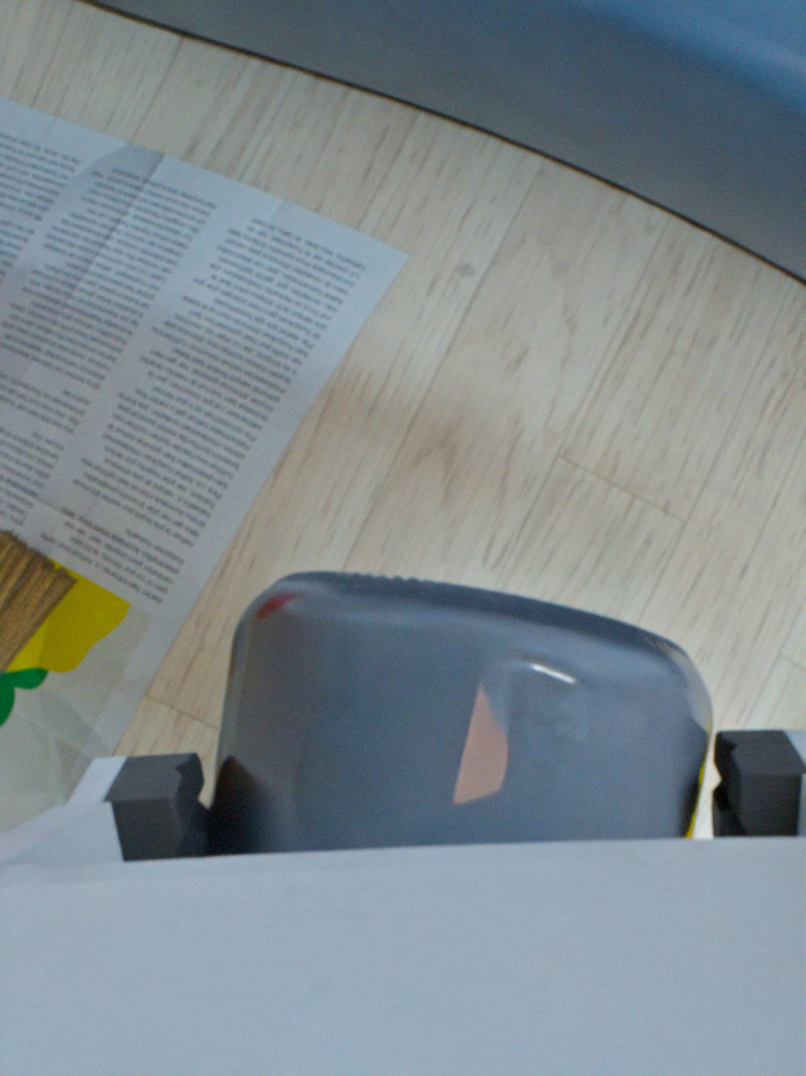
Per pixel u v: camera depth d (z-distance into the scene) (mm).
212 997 94
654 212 269
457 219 283
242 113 280
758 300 272
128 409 322
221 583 335
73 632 349
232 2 235
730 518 298
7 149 295
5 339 320
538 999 88
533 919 97
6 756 366
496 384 300
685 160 221
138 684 350
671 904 96
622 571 311
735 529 299
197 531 331
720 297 274
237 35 254
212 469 324
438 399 305
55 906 108
